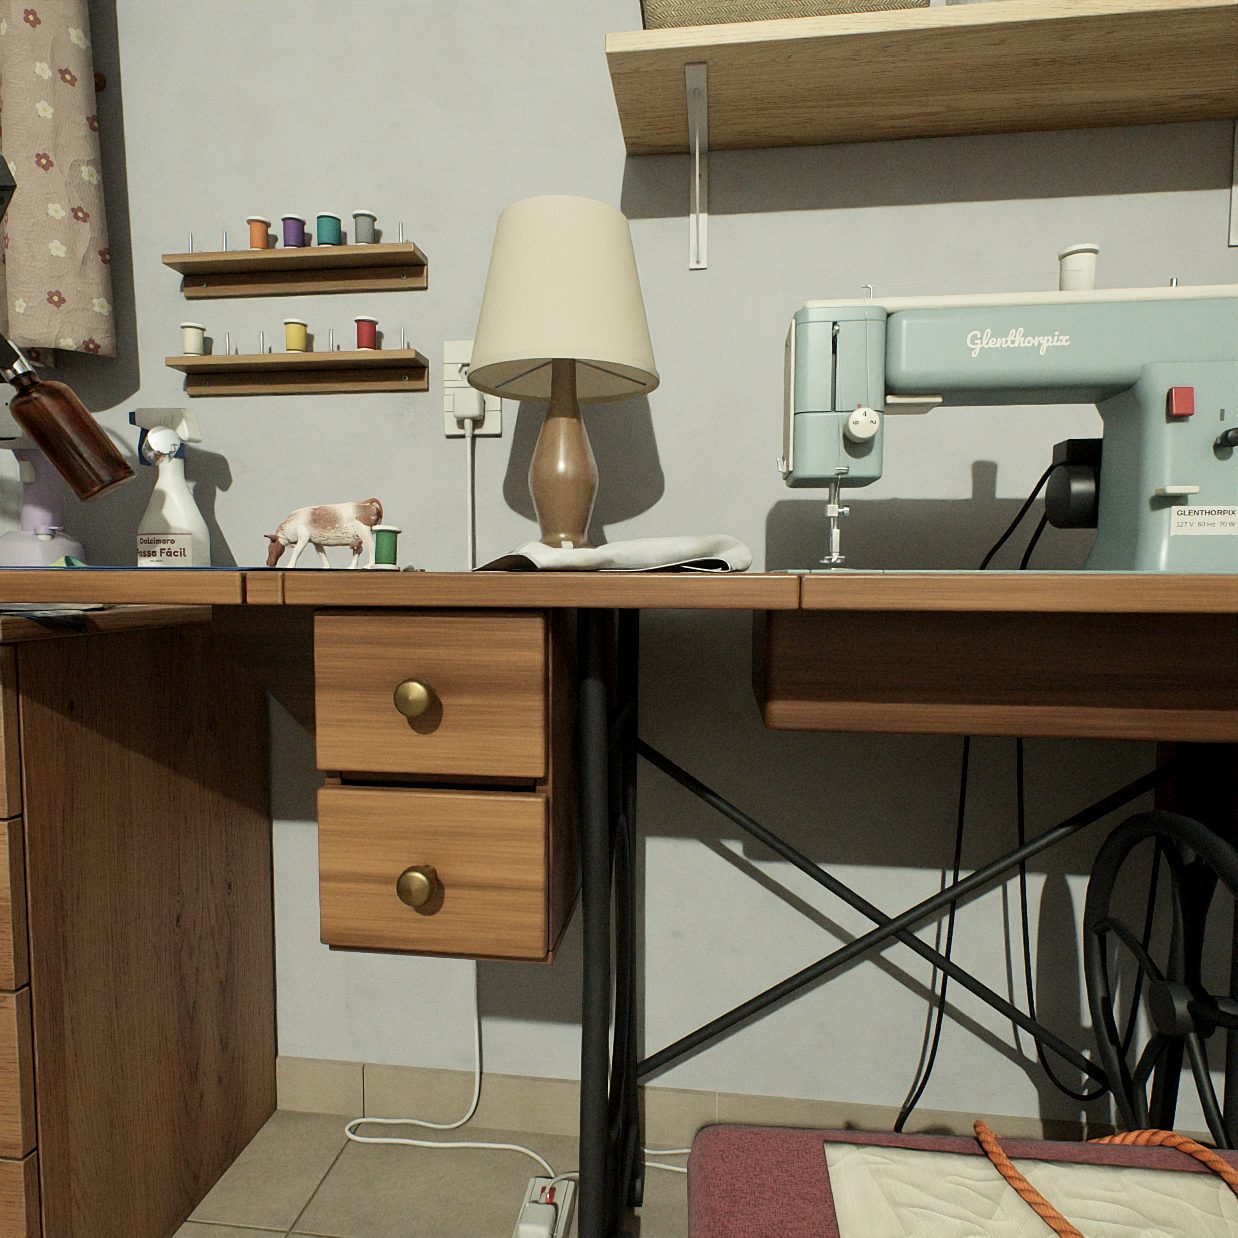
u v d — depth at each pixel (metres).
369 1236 0.906
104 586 0.522
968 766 0.984
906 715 0.585
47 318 0.969
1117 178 0.922
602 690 0.588
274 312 1.057
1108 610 0.448
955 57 0.795
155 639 0.865
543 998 1.071
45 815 0.725
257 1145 1.049
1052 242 0.935
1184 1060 0.975
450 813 0.517
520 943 0.517
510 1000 1.077
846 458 0.644
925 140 0.945
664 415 1.003
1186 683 0.560
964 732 0.581
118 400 1.093
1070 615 0.567
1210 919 0.961
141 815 0.847
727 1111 1.040
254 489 1.076
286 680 0.746
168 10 1.049
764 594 0.470
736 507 0.999
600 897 0.613
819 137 0.941
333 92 1.029
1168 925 0.967
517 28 0.995
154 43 1.054
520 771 0.510
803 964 1.025
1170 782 0.824
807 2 0.785
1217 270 0.916
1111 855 0.781
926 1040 1.012
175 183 1.063
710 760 1.023
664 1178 0.994
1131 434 0.641
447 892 0.521
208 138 1.053
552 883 0.530
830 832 1.010
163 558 0.970
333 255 0.993
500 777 0.528
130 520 1.102
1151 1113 0.807
